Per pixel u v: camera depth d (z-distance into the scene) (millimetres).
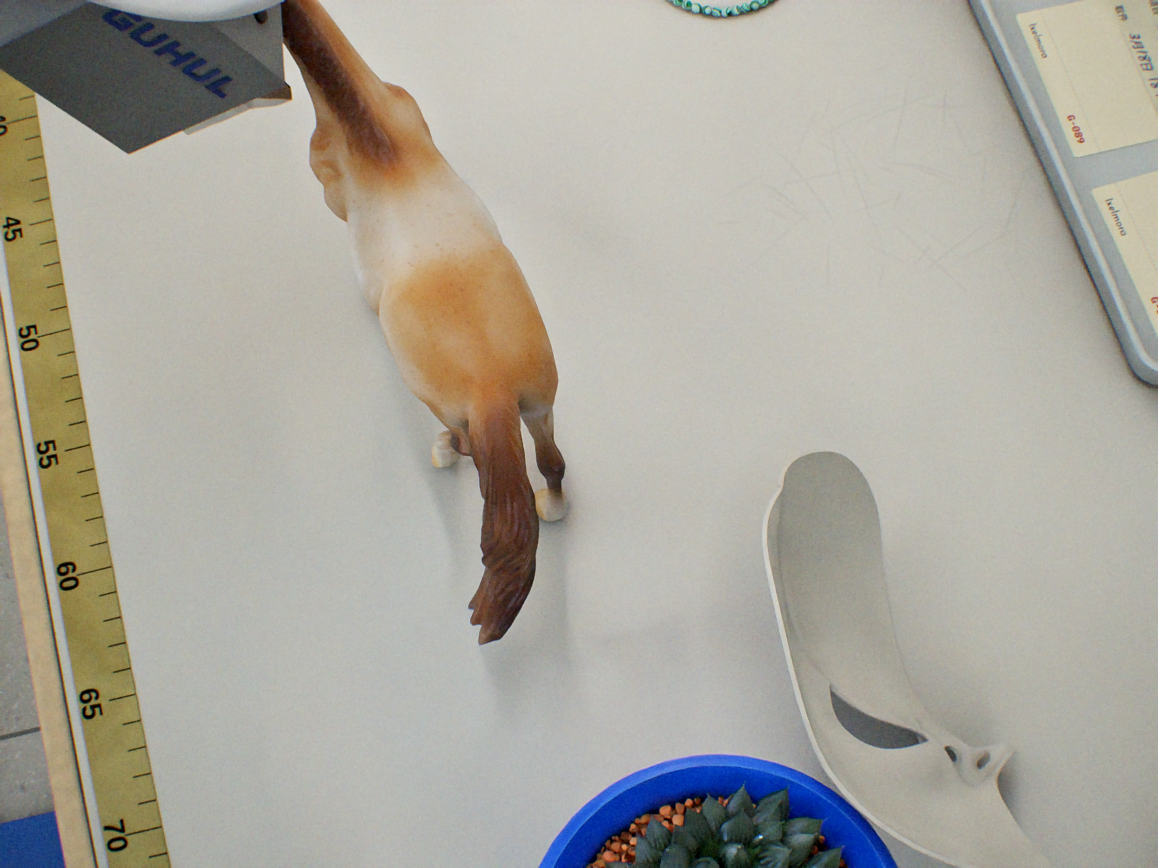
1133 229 785
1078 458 754
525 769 714
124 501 754
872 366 769
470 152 807
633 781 617
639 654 729
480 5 833
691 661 728
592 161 804
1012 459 754
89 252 794
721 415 763
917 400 764
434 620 735
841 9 830
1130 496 748
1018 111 810
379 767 715
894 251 787
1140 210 788
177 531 749
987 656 726
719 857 598
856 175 800
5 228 798
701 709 721
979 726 716
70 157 810
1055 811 704
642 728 719
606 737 718
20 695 1510
